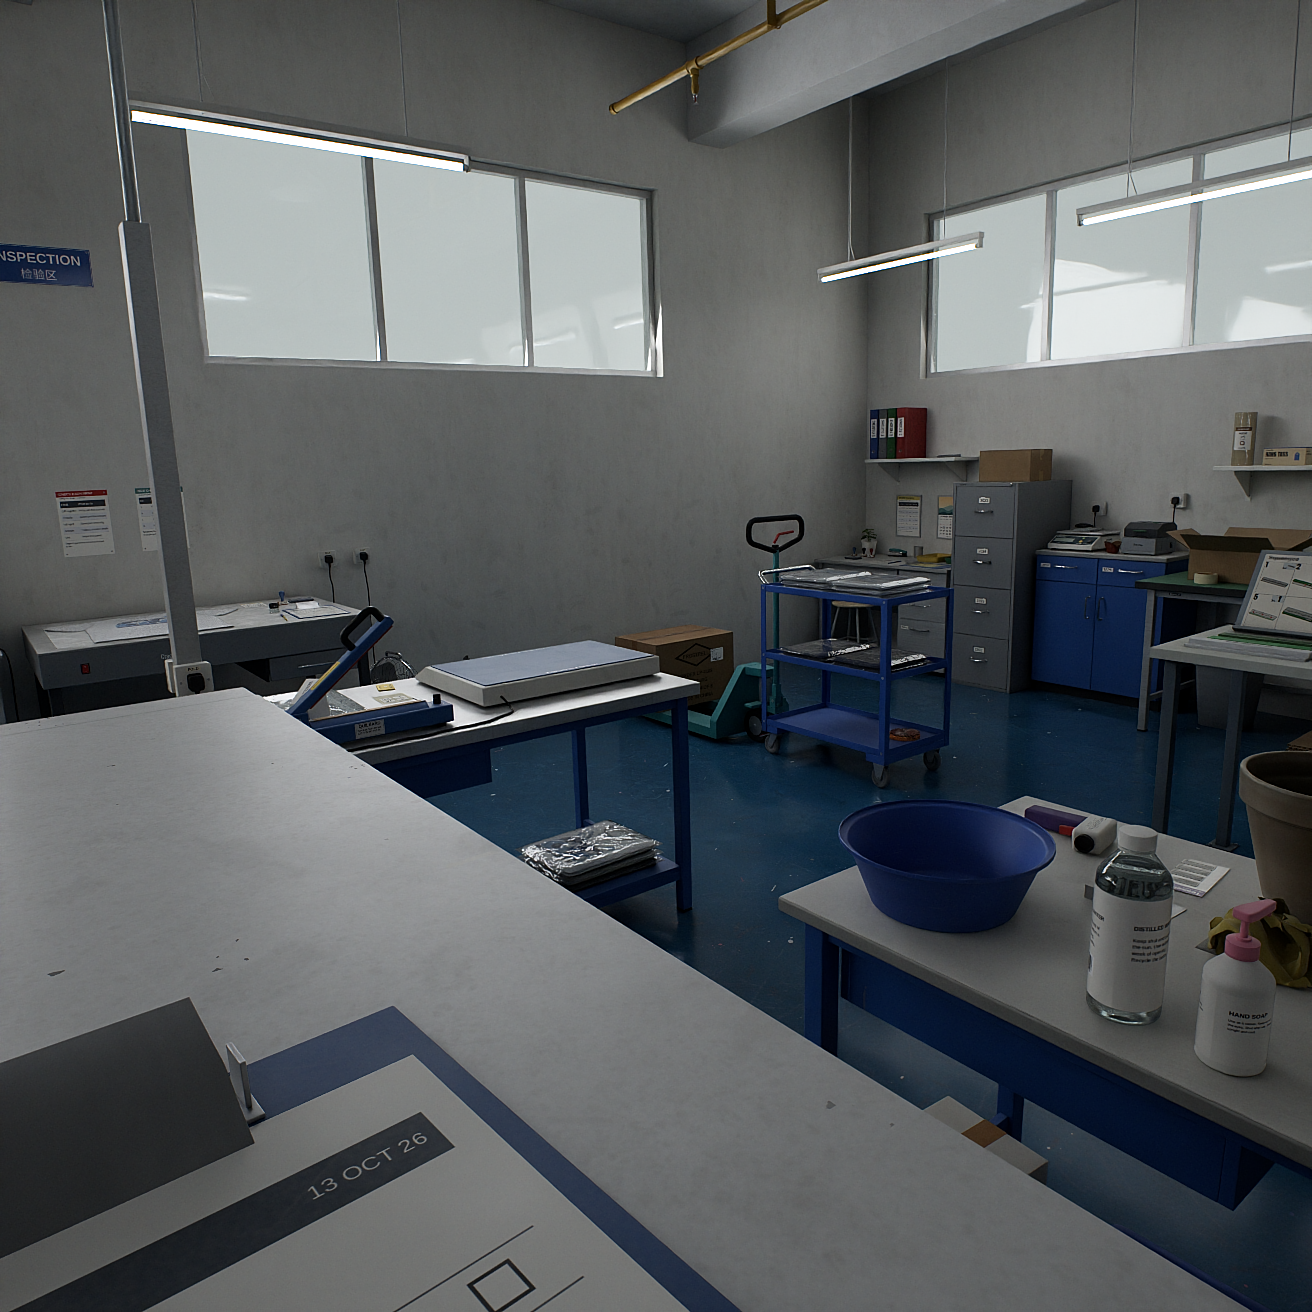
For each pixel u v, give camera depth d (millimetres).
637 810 4203
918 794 4286
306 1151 280
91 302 4229
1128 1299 224
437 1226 251
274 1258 241
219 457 4650
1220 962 1039
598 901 3014
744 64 5544
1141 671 5489
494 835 3966
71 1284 233
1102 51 5568
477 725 2649
